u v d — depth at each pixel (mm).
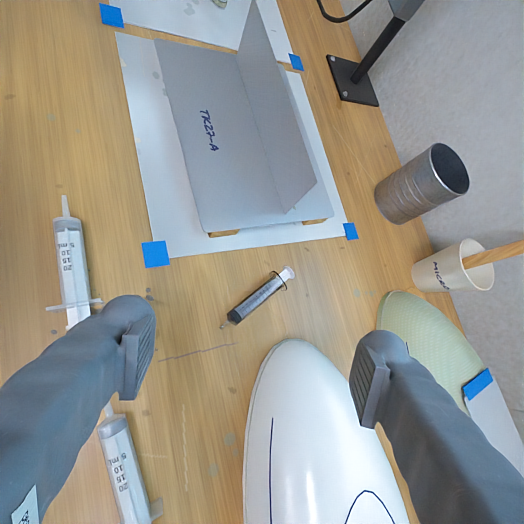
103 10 307
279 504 203
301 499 198
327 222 366
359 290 360
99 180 258
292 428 219
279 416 227
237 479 239
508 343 388
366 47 522
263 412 238
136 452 214
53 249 228
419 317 326
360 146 446
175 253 268
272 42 419
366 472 217
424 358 303
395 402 123
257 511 214
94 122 271
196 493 224
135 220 262
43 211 232
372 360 138
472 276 378
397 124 489
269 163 321
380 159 460
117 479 189
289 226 337
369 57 436
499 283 386
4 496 56
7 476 58
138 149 281
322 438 215
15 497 58
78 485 195
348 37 524
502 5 336
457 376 295
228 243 295
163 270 261
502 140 357
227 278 286
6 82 247
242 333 277
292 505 199
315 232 352
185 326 255
